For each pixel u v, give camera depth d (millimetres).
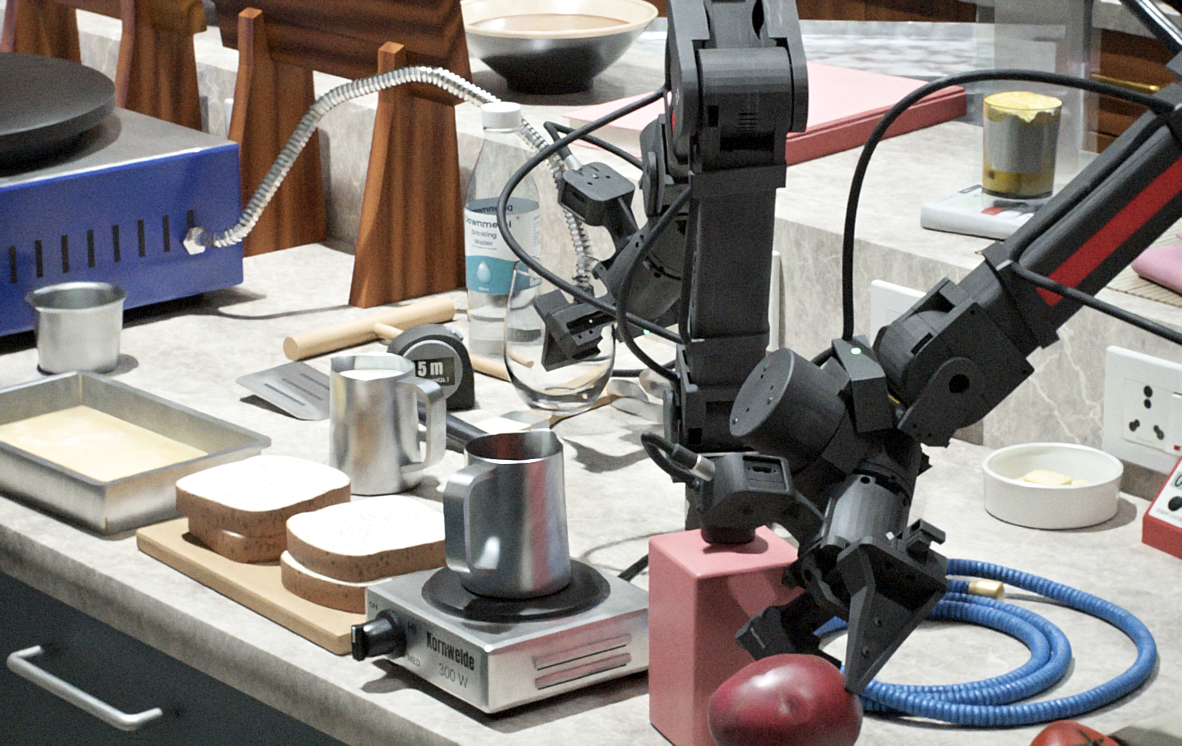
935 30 4579
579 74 3280
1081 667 2260
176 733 2434
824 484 2040
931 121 3158
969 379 2025
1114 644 2300
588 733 2160
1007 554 2470
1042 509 2513
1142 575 2426
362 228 3102
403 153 3091
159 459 2647
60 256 2984
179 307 3110
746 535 2103
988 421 2698
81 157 3027
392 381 2583
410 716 2188
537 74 3270
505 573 2209
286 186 3288
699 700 2095
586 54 3252
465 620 2198
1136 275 2649
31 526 2541
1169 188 2030
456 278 3162
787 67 2283
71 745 2556
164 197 3042
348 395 2586
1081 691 2221
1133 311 2561
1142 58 4878
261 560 2415
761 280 2366
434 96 3059
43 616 2551
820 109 3110
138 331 3036
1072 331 2610
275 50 3235
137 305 3049
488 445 2248
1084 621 2341
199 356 2961
